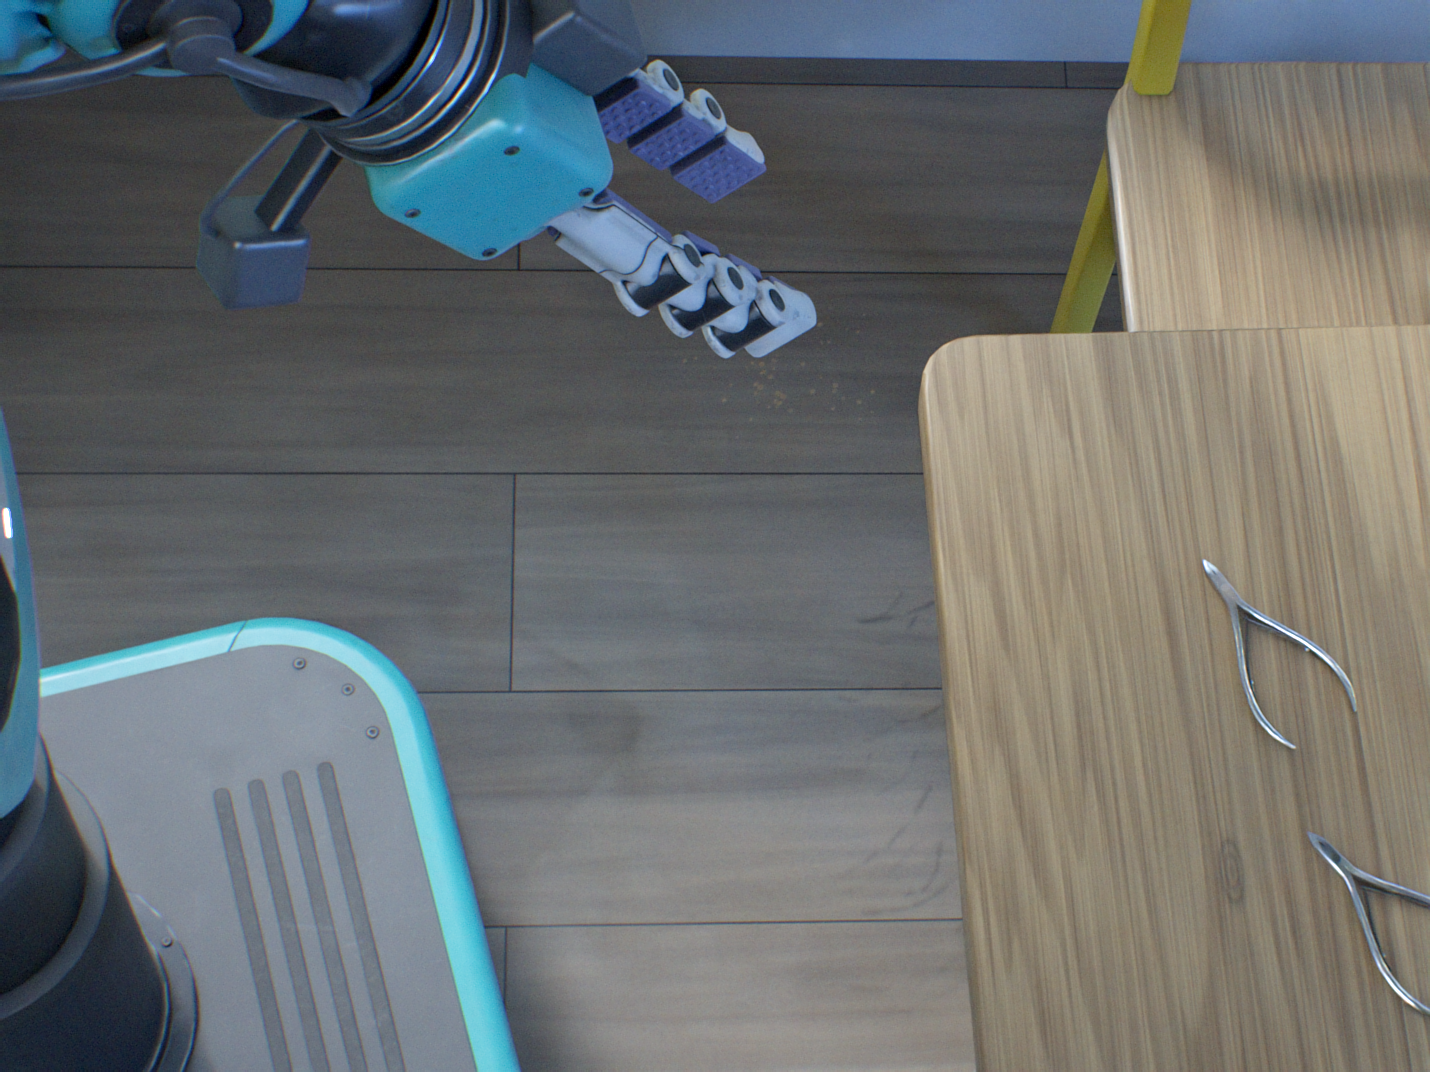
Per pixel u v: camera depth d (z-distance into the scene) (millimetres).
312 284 2406
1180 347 1580
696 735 2263
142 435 2331
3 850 1529
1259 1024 1417
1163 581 1517
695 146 959
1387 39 2570
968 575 1508
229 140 2459
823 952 2196
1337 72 2034
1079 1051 1403
